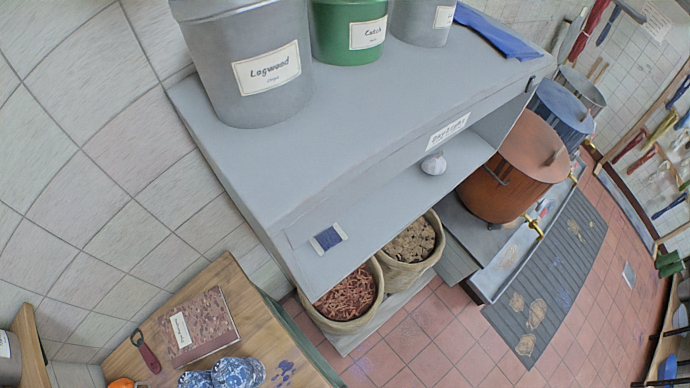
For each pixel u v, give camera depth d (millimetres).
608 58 1163
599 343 1419
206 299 652
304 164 238
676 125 860
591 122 930
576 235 1690
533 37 858
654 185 1441
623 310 1490
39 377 231
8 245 204
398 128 254
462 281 1547
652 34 575
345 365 1429
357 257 565
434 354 1445
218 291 659
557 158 812
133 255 480
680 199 1185
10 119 118
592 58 1311
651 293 1526
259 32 157
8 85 86
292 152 243
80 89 187
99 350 575
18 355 228
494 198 995
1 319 230
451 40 330
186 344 613
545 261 1618
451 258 1360
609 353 1387
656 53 669
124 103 257
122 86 235
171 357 601
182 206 498
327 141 247
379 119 258
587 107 1081
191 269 680
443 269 1504
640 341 1391
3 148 129
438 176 633
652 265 1619
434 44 309
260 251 887
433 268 1600
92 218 340
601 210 1788
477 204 1096
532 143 821
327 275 553
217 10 125
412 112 263
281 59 190
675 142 939
